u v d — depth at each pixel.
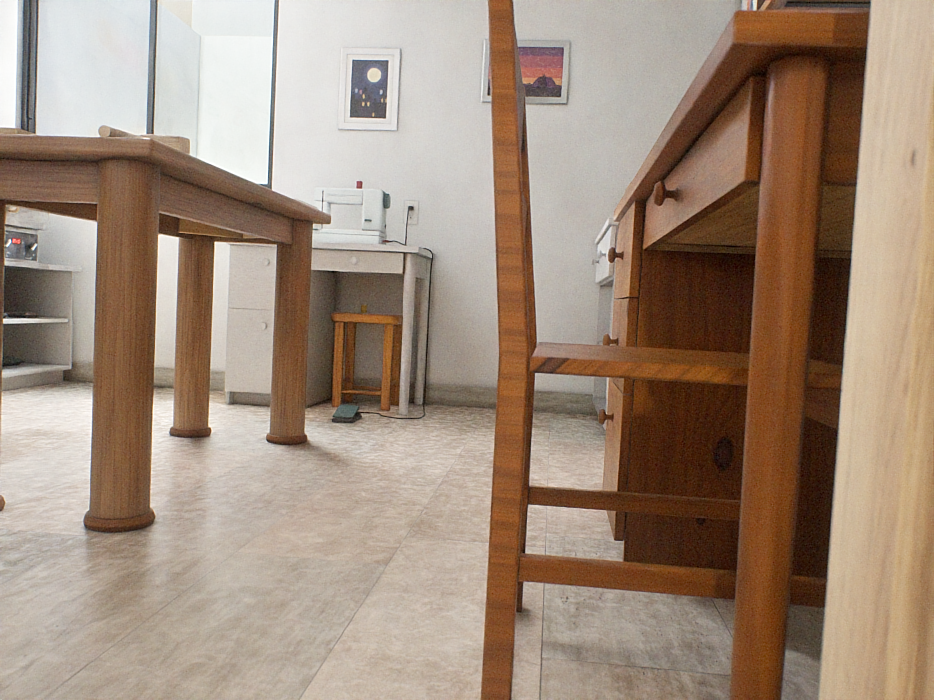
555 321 4.012
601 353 1.080
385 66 4.040
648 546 1.579
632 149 3.933
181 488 2.087
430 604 1.371
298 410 2.795
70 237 4.264
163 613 1.275
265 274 3.639
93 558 1.516
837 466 0.515
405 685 1.077
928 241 0.407
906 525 0.415
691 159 1.026
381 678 1.094
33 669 1.069
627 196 1.580
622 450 1.577
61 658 1.104
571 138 3.962
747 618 0.697
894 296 0.437
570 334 4.007
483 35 3.985
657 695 1.085
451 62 4.008
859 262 0.496
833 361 1.525
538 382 4.035
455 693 1.062
